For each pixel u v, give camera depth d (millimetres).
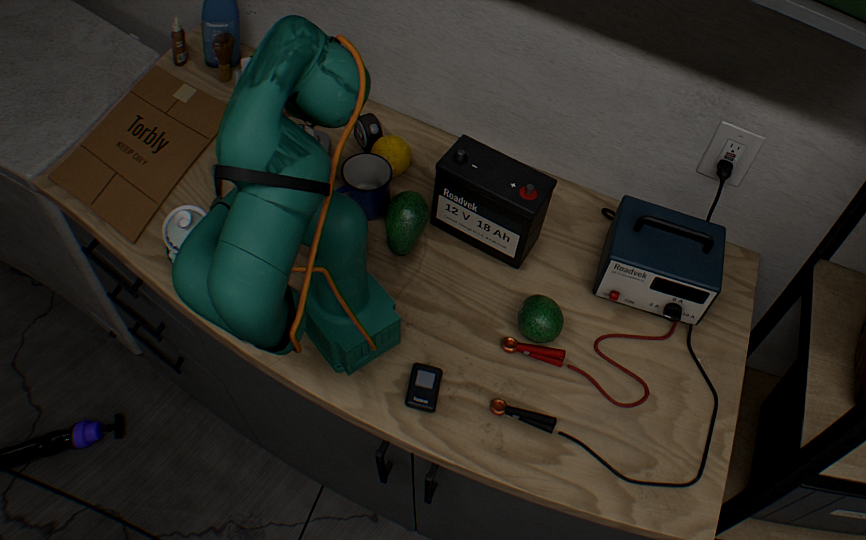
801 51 1021
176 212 844
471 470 798
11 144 864
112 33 1194
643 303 1078
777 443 1214
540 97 1186
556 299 1069
